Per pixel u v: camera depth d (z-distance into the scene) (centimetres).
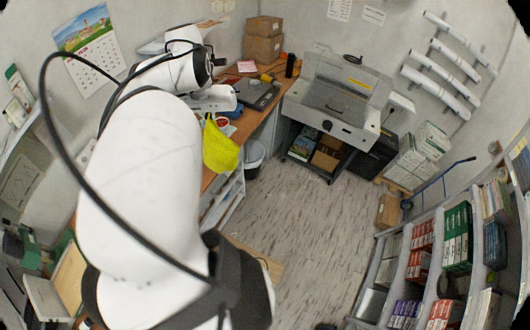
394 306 75.7
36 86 29.4
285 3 126.5
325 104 121.8
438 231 71.0
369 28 107.4
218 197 123.1
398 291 81.7
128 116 11.4
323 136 193.3
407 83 122.2
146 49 68.9
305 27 138.9
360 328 89.6
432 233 81.4
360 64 106.4
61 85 42.5
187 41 26.8
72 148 61.1
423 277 72.1
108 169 8.4
